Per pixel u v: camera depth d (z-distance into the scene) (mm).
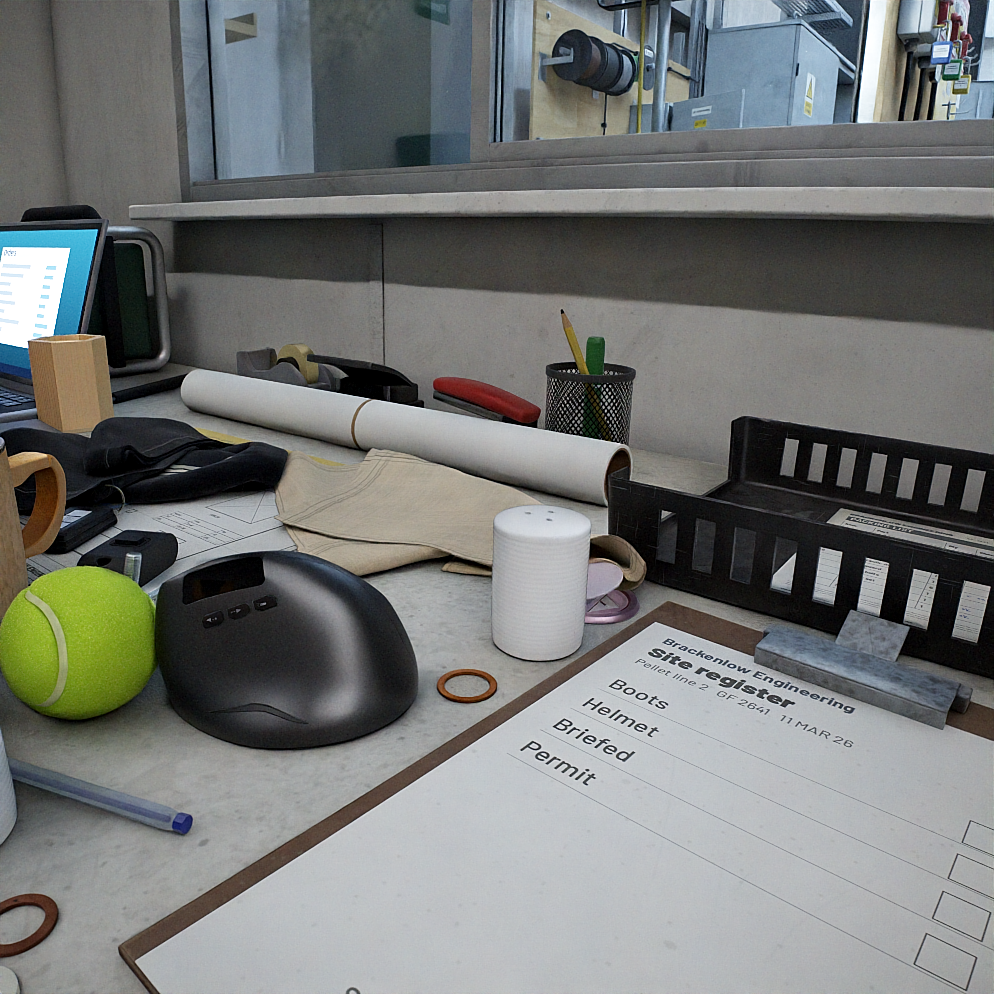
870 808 286
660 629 423
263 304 1165
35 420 819
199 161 1207
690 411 795
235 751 320
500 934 231
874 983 214
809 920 236
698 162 727
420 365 1003
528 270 872
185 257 1260
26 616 308
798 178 677
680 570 477
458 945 226
